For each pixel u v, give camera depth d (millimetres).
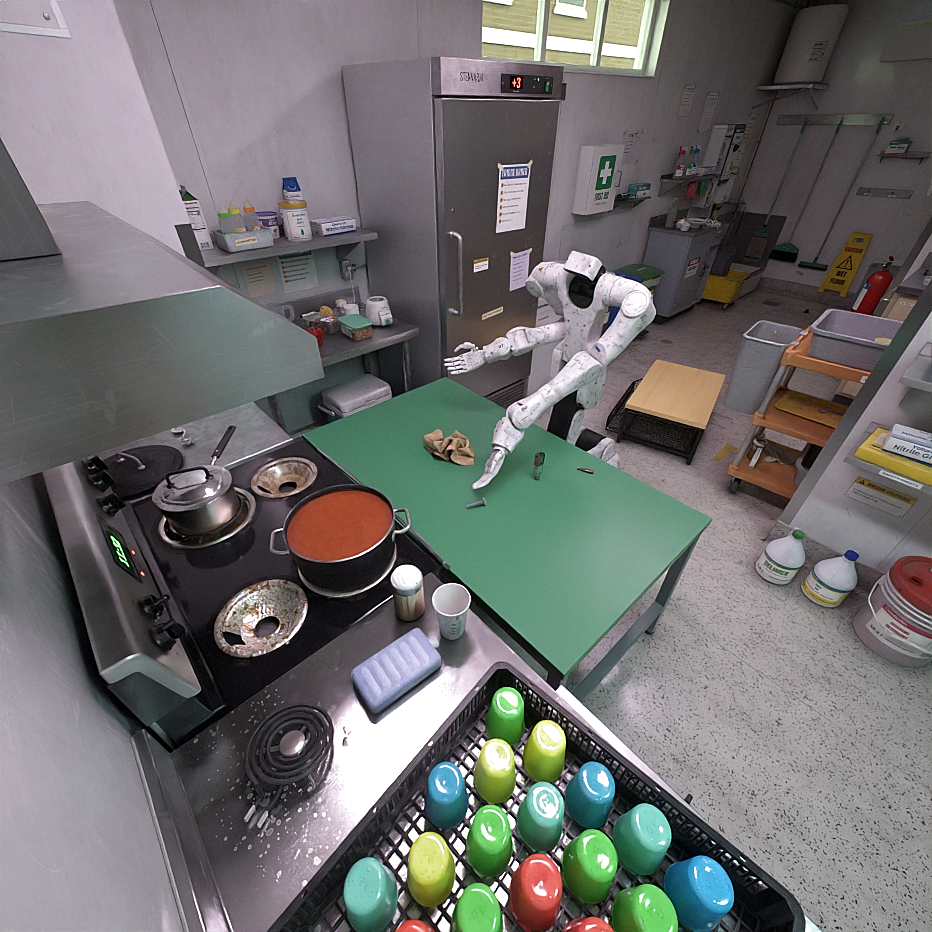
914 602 1731
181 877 594
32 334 433
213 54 1835
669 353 4305
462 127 1878
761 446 2575
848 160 4809
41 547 817
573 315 1754
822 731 1685
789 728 1691
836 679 1838
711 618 2049
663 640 1962
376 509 1136
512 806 732
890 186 4670
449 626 924
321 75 2108
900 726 1704
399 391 2979
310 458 1489
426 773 750
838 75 4627
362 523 1097
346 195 2424
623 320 1564
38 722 487
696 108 4181
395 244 2355
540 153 2218
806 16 4311
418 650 910
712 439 3171
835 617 2060
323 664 924
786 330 2427
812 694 1789
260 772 734
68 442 491
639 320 1541
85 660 719
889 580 1838
